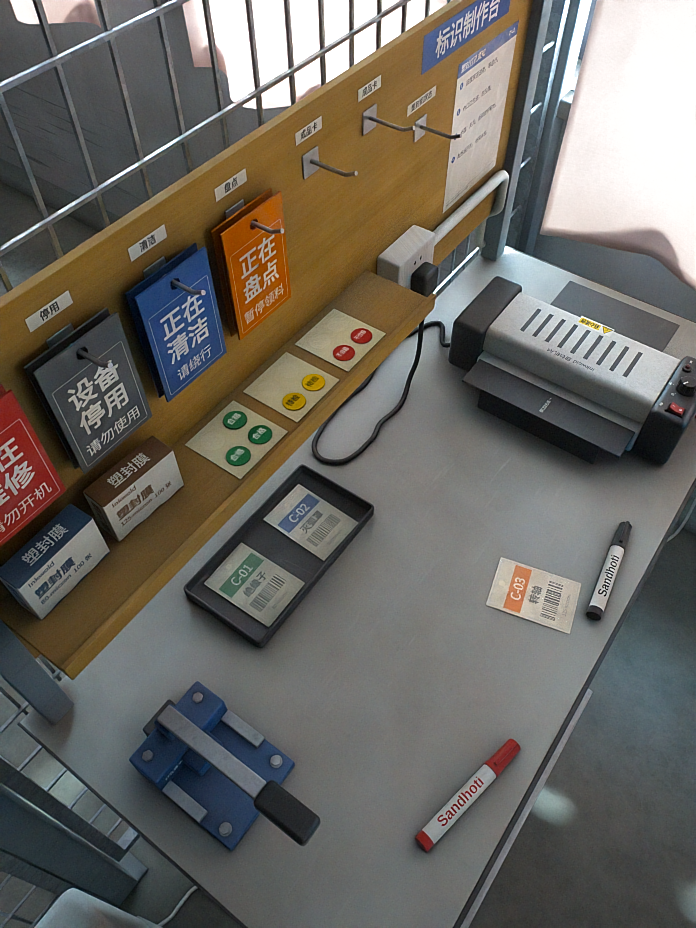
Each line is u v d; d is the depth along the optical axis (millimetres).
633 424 978
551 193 1249
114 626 624
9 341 521
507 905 1358
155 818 731
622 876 1385
